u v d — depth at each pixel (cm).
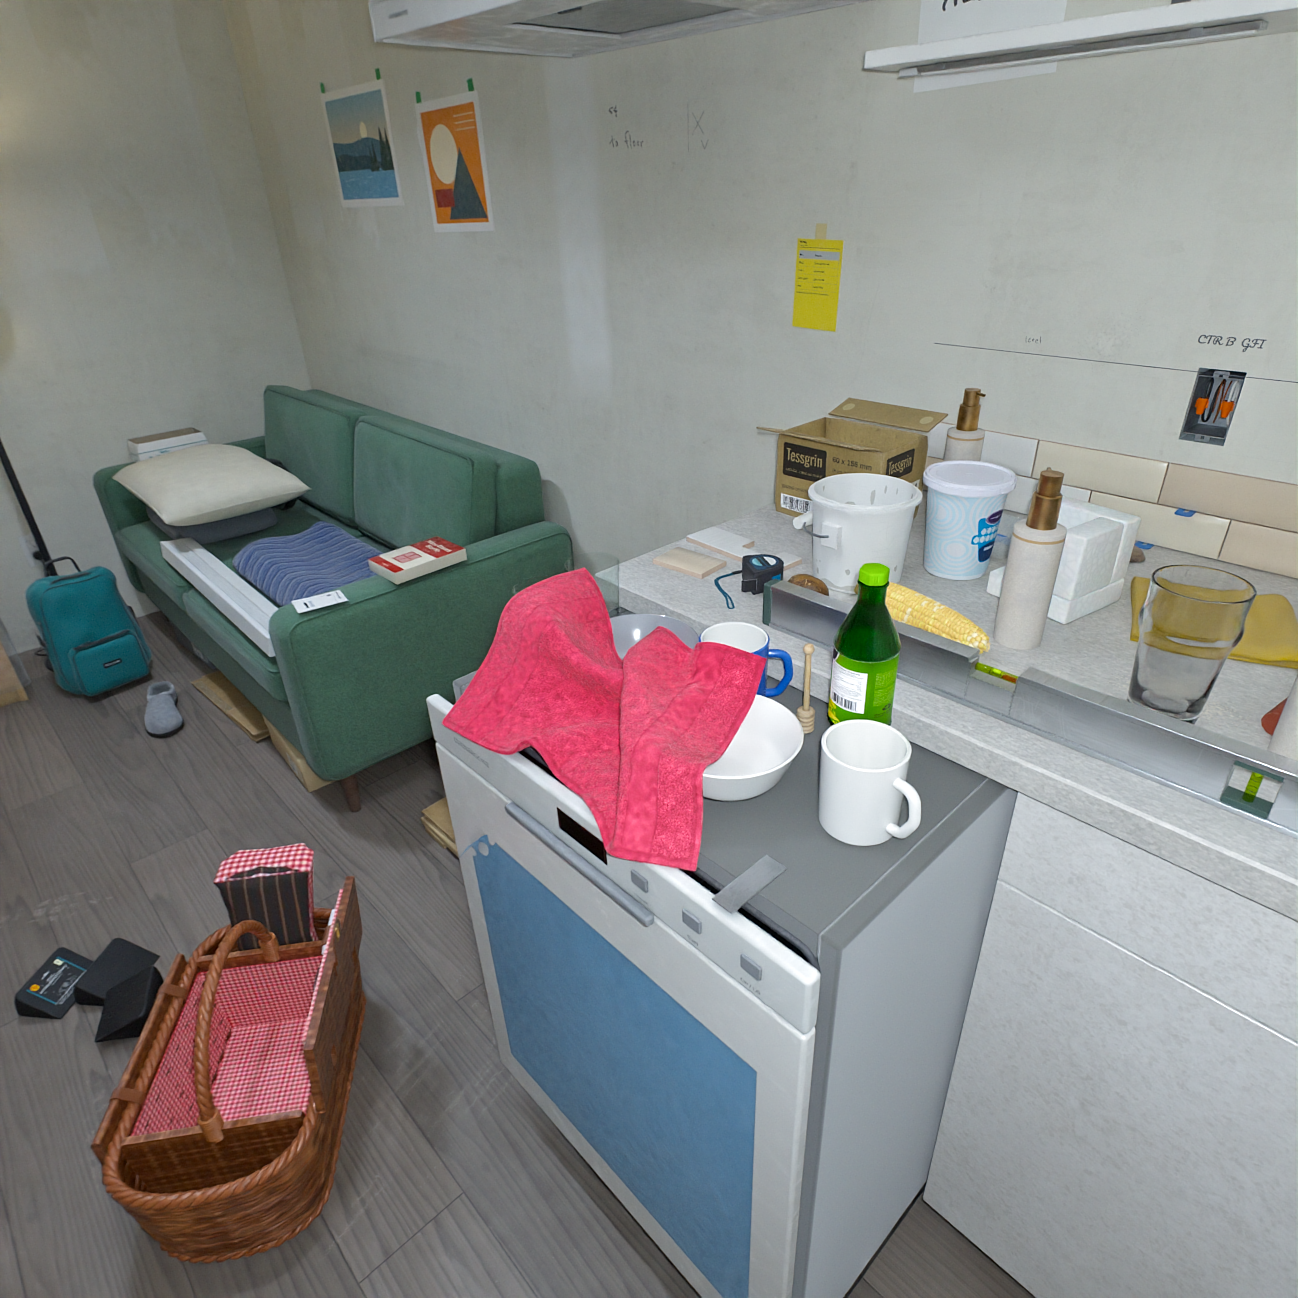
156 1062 134.3
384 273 261.4
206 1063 121.8
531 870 98.7
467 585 209.1
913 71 111.0
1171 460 119.3
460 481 219.0
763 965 68.9
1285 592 109.6
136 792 226.1
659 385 189.6
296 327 324.3
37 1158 140.9
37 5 246.4
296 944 153.3
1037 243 122.0
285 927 153.2
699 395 181.6
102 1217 132.4
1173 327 113.4
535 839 94.4
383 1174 136.6
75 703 267.0
